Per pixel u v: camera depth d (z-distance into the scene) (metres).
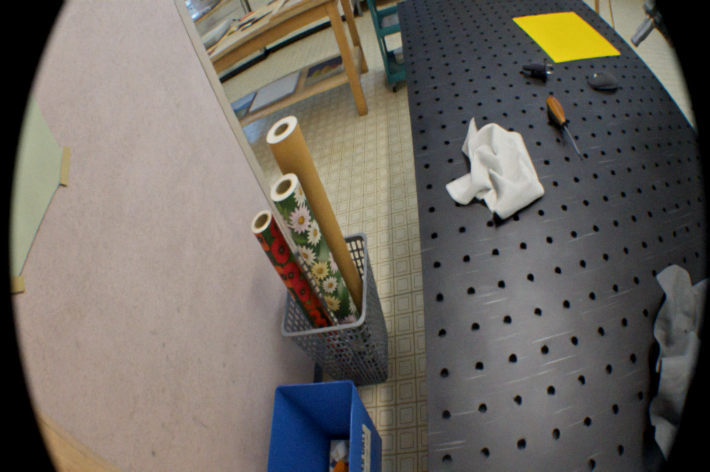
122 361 0.450
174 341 0.600
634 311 0.351
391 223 1.629
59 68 0.318
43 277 0.298
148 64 0.574
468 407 0.397
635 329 0.338
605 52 0.694
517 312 0.439
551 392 0.370
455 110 0.734
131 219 0.522
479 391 0.403
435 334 0.470
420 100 0.800
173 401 0.560
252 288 0.941
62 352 0.317
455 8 1.095
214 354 0.725
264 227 0.763
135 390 0.466
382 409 1.161
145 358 0.510
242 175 0.962
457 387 0.417
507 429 0.360
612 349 0.344
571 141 0.541
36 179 0.287
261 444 0.834
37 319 0.274
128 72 0.512
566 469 0.297
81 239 0.391
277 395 0.878
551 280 0.442
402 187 1.736
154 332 0.547
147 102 0.577
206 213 0.773
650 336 0.318
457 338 0.455
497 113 0.683
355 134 2.144
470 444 0.369
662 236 0.377
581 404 0.331
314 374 1.257
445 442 0.383
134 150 0.538
